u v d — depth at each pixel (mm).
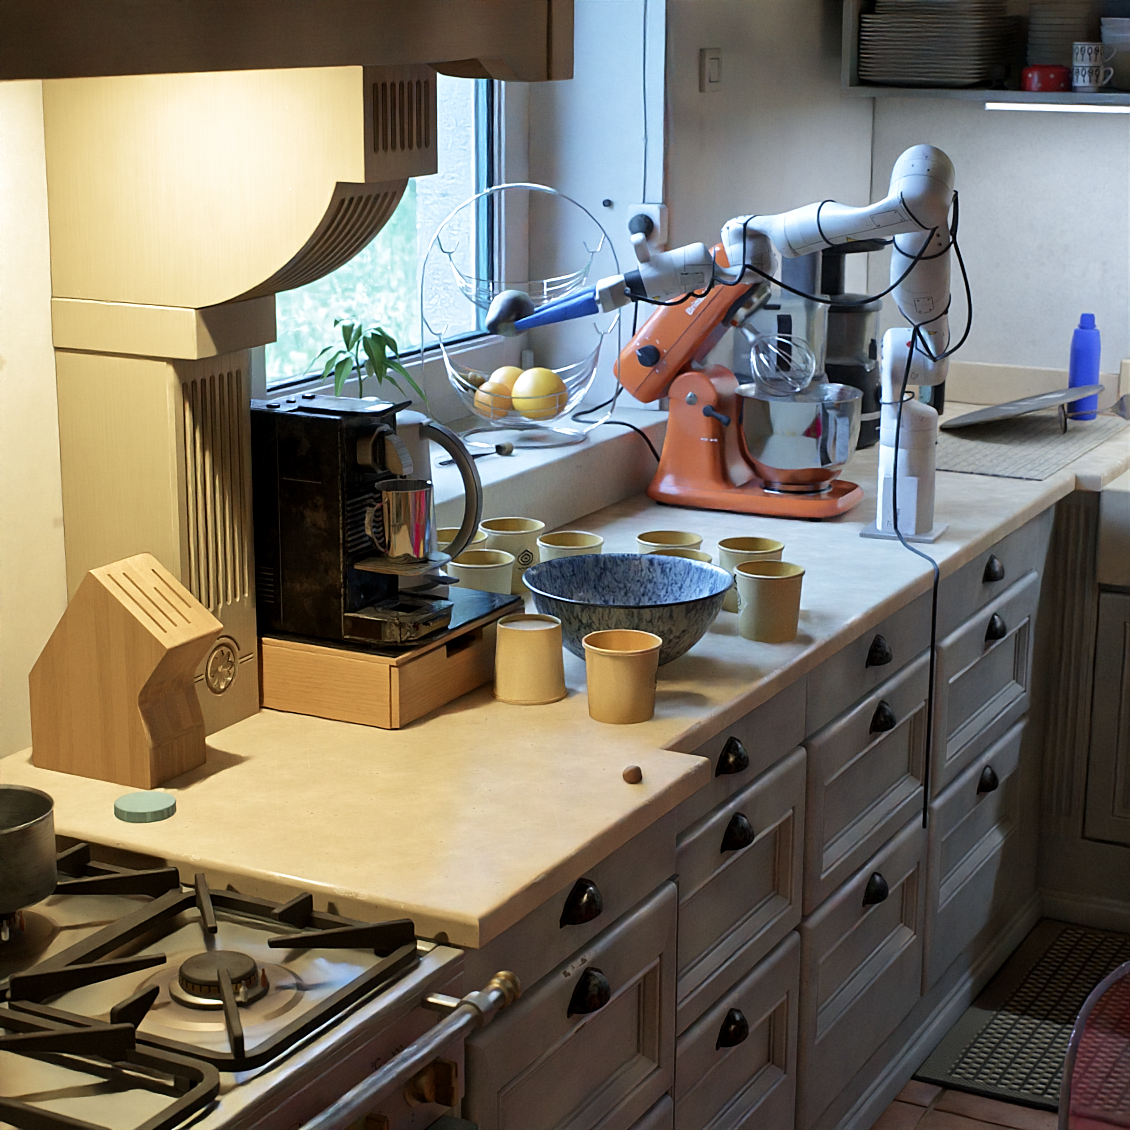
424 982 2102
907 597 3411
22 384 2574
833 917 3314
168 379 2546
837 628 3166
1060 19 4458
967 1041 3908
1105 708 4307
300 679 2757
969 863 3958
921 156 3272
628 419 4063
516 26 2275
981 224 4853
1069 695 4336
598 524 3781
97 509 2634
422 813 2438
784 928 3134
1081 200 4741
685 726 2734
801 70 4528
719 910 2958
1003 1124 3633
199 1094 1845
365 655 2704
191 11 1807
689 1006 2858
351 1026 2005
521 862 2301
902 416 3639
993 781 3931
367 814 2434
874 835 3439
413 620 2700
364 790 2508
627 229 4109
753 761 2982
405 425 2853
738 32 4232
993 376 4890
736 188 4309
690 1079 2890
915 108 4866
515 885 2241
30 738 2660
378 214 2506
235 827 2394
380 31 2055
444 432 2867
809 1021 3274
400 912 2202
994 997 4083
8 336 2544
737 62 4244
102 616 2481
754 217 3465
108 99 2500
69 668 2520
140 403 2571
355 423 2694
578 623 2890
